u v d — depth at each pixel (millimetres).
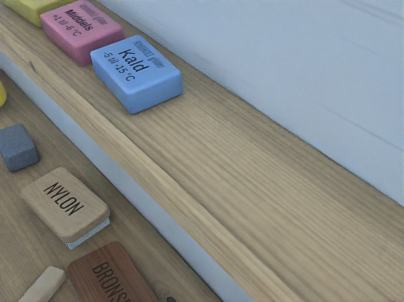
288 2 338
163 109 423
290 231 327
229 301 647
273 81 385
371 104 320
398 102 304
